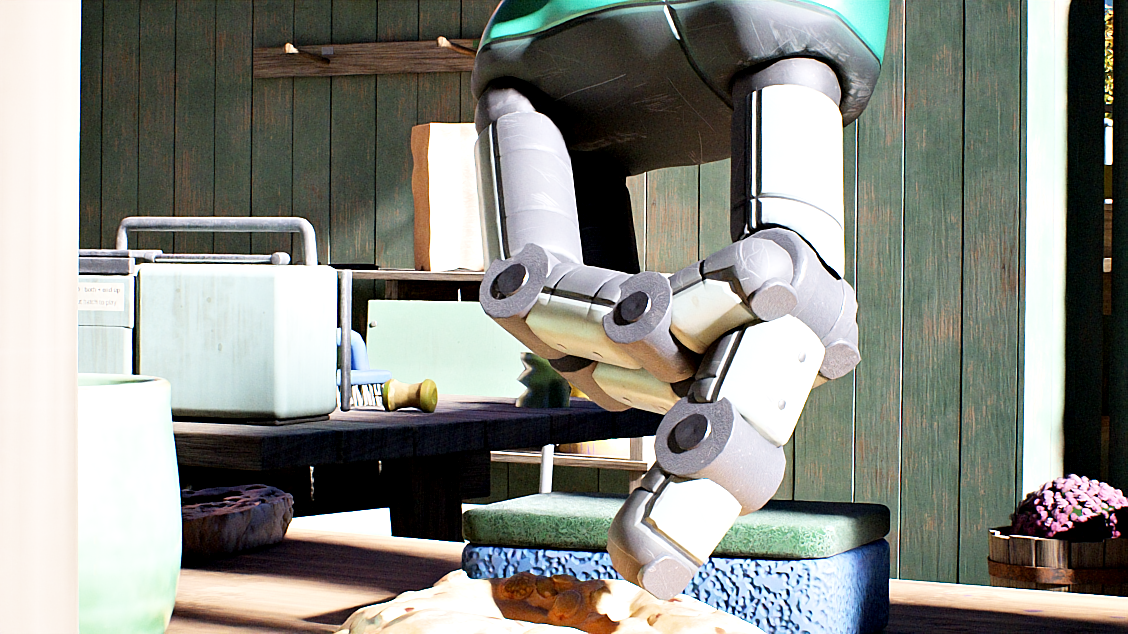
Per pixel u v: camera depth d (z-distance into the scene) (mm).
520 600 581
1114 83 6826
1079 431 6766
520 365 5541
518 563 715
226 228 3273
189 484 3229
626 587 587
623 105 613
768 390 557
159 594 606
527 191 601
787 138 580
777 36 588
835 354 570
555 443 3406
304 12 7740
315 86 7722
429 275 7038
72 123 150
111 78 8162
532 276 587
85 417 589
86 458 589
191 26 7980
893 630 745
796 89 587
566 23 610
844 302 569
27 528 147
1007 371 6560
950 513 6651
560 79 615
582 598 583
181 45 8003
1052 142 6616
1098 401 6844
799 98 585
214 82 7934
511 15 622
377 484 3552
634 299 567
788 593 691
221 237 7928
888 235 6731
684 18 596
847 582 706
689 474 551
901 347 6718
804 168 576
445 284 7257
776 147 579
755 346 558
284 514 937
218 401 3168
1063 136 6662
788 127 581
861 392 6781
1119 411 6829
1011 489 6559
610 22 603
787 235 565
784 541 691
